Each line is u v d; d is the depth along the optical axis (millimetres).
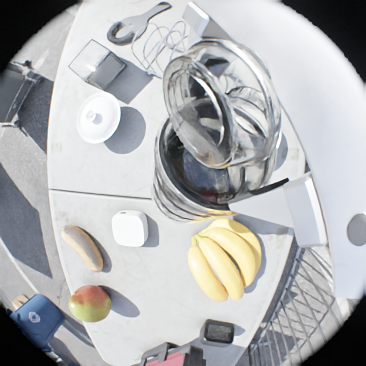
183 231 393
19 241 1484
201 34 57
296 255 975
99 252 422
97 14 314
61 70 359
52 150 402
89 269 452
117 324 490
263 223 368
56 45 1037
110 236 420
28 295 1719
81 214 420
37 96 1147
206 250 318
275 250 376
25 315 1147
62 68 358
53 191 422
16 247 1522
